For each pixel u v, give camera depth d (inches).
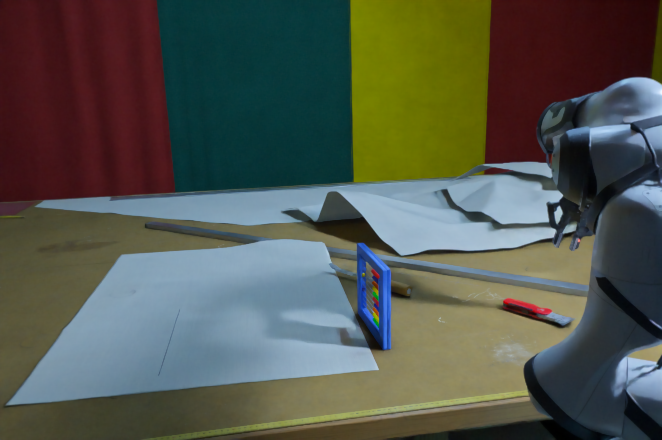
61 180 154.96
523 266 69.01
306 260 73.21
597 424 30.10
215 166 160.88
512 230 76.85
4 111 147.92
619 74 176.26
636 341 27.95
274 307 58.33
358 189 119.57
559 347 31.66
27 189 153.10
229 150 160.45
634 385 29.32
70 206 110.26
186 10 150.27
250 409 40.47
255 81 157.51
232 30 153.30
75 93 149.53
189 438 37.38
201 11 150.91
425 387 42.71
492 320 54.06
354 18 158.04
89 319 56.74
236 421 39.10
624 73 177.05
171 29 150.66
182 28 151.05
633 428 29.21
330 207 89.21
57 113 150.85
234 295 62.01
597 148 29.55
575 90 174.83
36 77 147.59
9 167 151.21
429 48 163.38
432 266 67.71
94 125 153.27
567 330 51.59
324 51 158.60
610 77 176.30
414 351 48.34
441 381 43.50
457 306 57.54
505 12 165.79
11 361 48.66
